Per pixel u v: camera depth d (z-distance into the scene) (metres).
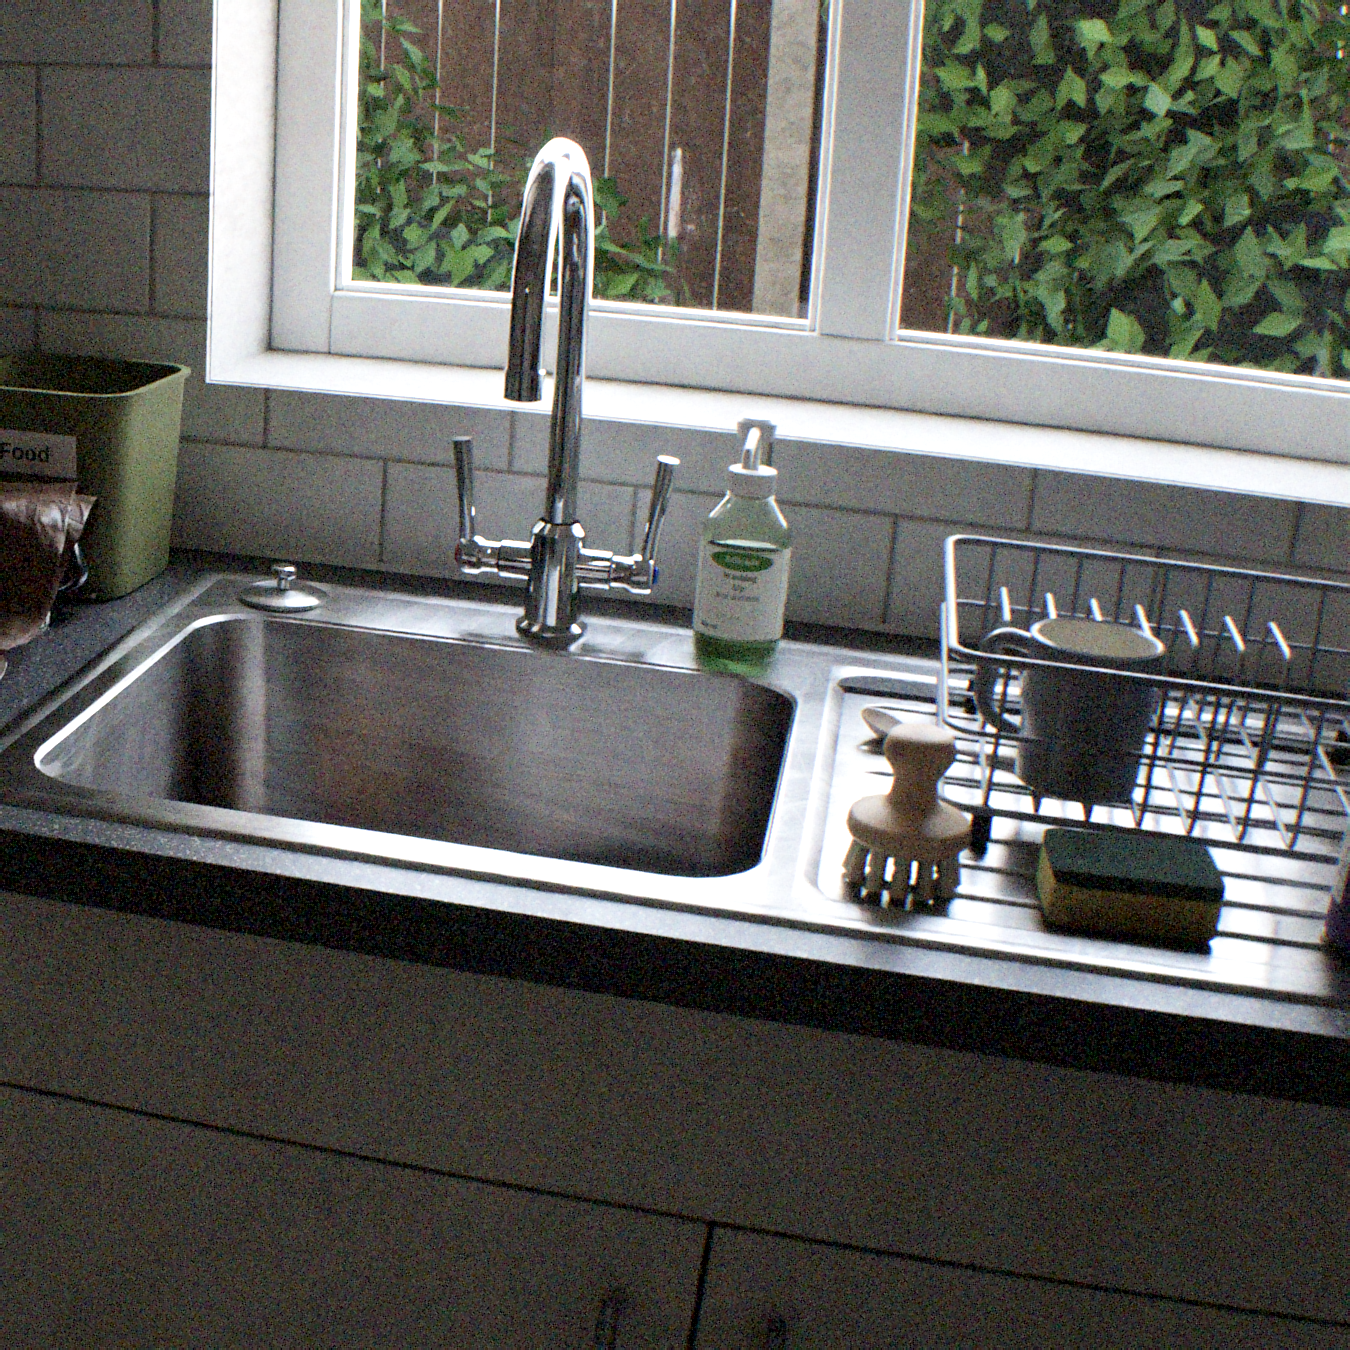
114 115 1.645
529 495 1.609
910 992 0.987
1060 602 1.469
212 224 1.649
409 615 1.546
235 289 1.722
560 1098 1.123
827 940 1.023
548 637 1.489
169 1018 1.204
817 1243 1.089
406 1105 1.161
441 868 1.106
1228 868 1.109
